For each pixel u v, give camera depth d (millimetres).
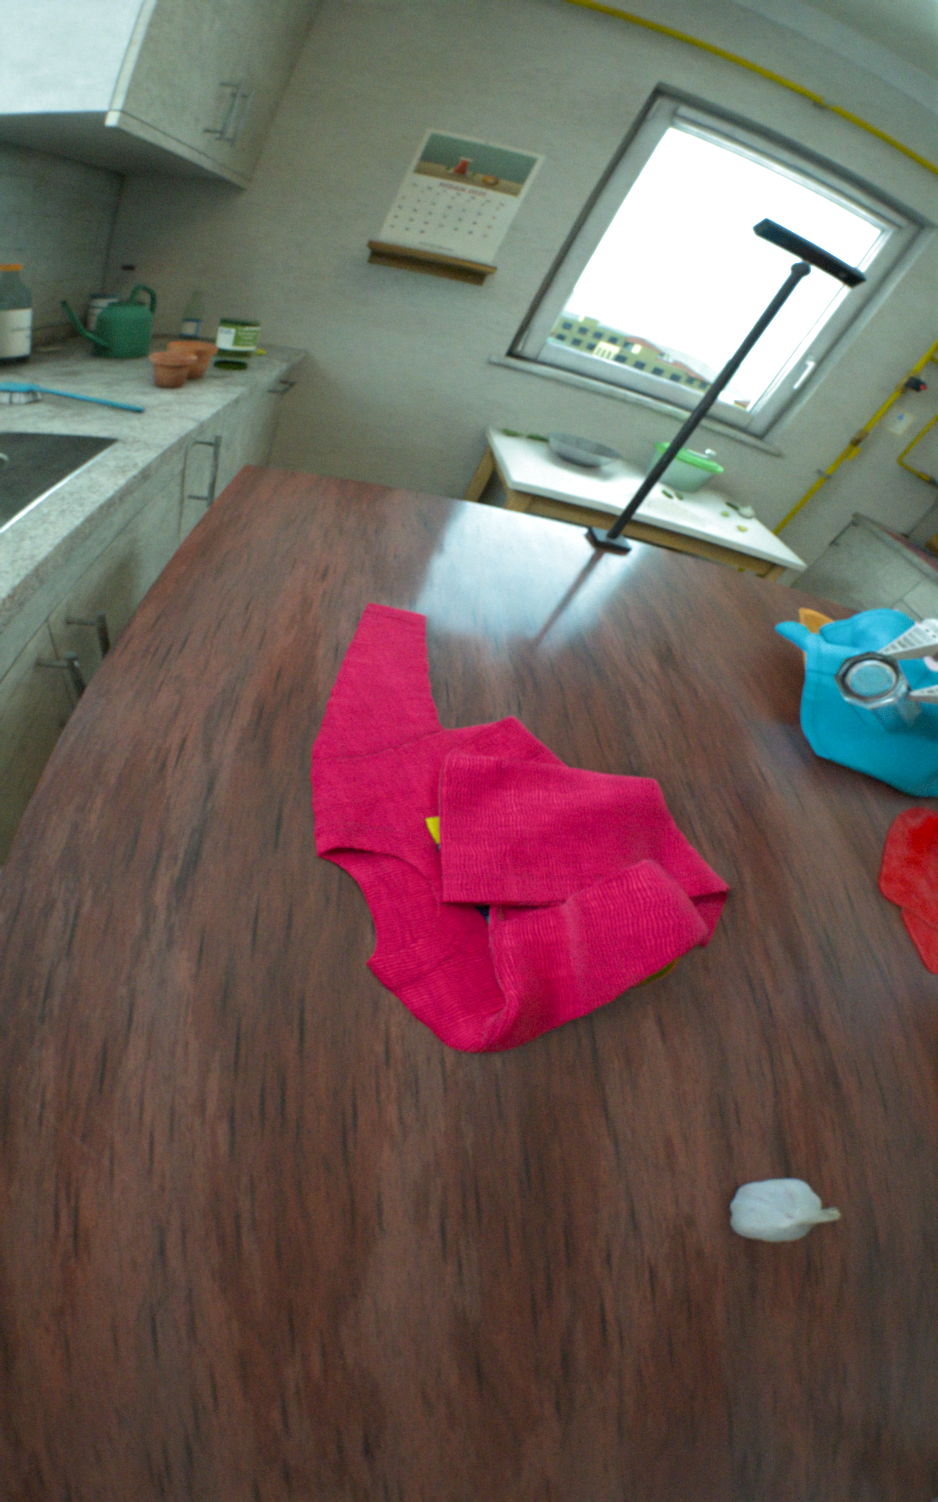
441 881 359
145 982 271
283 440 1600
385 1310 163
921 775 601
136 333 868
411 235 1010
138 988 268
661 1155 265
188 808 358
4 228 551
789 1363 143
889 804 594
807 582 2170
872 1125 300
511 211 948
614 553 852
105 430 603
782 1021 357
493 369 1422
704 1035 336
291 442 1610
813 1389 122
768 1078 319
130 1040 245
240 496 671
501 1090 280
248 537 604
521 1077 289
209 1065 249
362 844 370
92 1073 225
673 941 293
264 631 499
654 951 294
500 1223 217
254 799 378
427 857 380
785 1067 328
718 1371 141
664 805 442
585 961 319
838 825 537
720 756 557
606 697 570
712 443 1659
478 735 466
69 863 305
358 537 666
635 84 558
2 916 268
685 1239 221
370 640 525
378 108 639
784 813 524
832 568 2042
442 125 698
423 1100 266
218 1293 152
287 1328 144
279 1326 144
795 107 552
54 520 436
